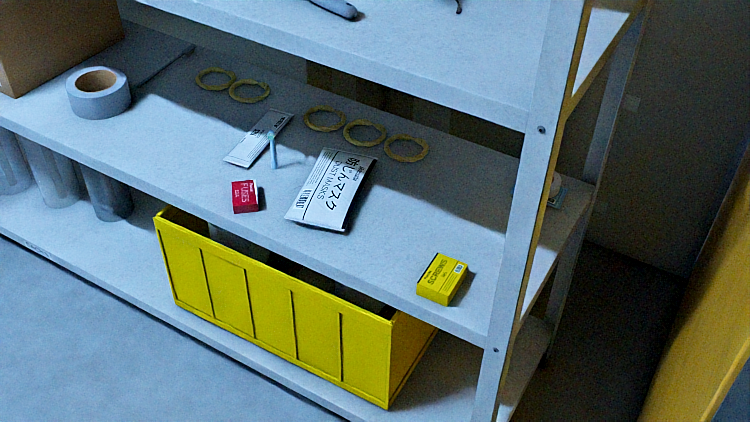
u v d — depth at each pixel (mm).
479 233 1181
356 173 1241
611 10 934
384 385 1323
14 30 1370
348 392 1406
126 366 1584
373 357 1286
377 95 1912
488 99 793
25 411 1502
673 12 1431
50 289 1737
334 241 1164
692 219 1682
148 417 1496
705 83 1481
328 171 1240
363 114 1410
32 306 1699
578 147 1726
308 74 1571
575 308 1717
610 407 1527
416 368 1447
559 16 691
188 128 1371
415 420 1364
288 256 1171
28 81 1437
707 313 838
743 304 551
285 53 1563
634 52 1066
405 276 1113
